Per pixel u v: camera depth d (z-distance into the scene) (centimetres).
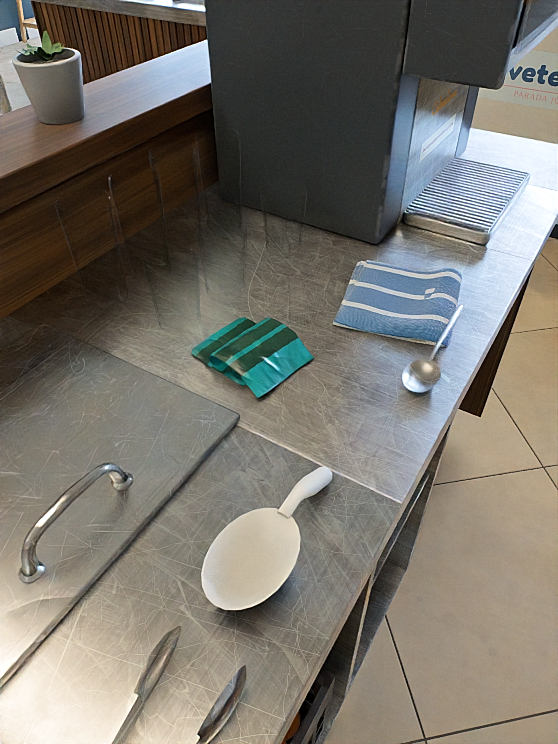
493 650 130.2
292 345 68.1
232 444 59.4
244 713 41.1
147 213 92.6
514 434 177.4
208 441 58.3
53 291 79.9
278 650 44.2
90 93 88.7
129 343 71.5
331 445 59.2
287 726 42.2
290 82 79.4
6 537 50.4
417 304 75.9
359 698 123.1
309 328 73.4
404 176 87.5
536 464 168.8
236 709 41.3
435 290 77.0
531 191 101.5
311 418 62.0
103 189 82.8
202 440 58.4
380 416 62.1
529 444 174.5
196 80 93.1
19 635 44.1
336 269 83.5
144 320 74.9
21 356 68.1
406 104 76.7
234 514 53.2
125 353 70.1
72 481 54.8
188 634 45.2
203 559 49.9
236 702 40.1
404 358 69.0
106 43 335.8
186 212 96.6
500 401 188.2
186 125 93.1
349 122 78.3
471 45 65.0
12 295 75.8
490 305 76.8
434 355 67.5
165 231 92.0
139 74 95.7
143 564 49.6
